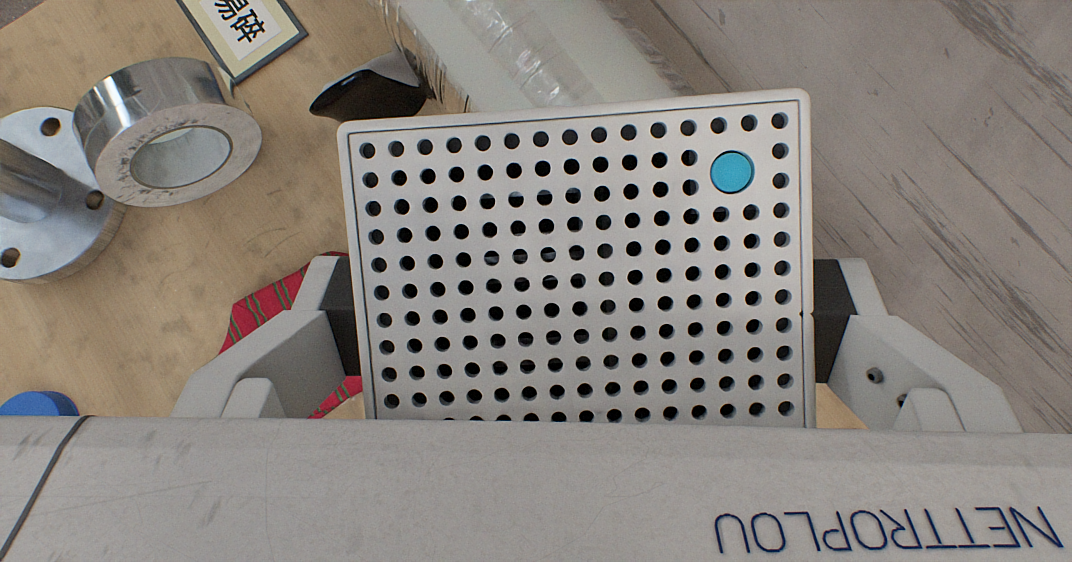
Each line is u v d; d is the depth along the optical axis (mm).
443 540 92
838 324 132
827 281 137
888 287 528
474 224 132
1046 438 101
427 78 705
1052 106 299
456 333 135
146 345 696
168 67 611
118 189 645
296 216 703
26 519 97
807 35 416
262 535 94
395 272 133
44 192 679
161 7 767
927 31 332
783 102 127
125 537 94
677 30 563
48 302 717
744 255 130
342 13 739
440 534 93
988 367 477
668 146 128
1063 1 267
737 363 133
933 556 89
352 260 133
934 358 121
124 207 702
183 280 704
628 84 444
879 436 102
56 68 768
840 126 446
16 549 94
